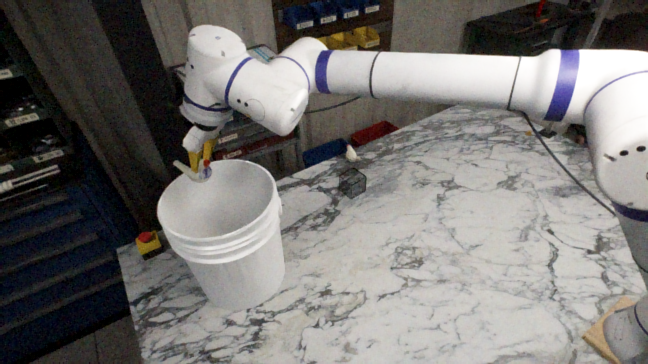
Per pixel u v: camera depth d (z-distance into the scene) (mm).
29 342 1654
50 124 1648
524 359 928
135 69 1405
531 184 1424
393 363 933
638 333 859
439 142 1661
